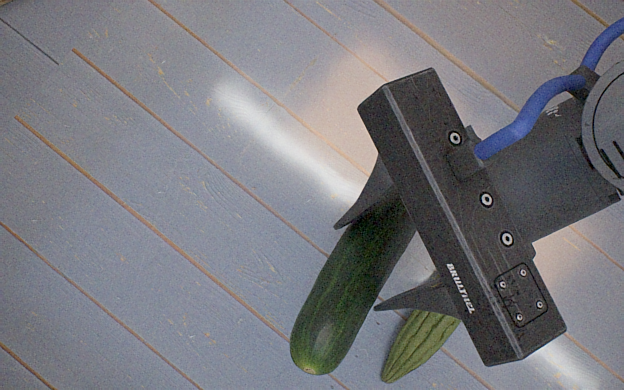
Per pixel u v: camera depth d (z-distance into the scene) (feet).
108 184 2.283
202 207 2.280
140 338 2.245
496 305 1.115
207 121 2.303
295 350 1.548
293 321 2.254
